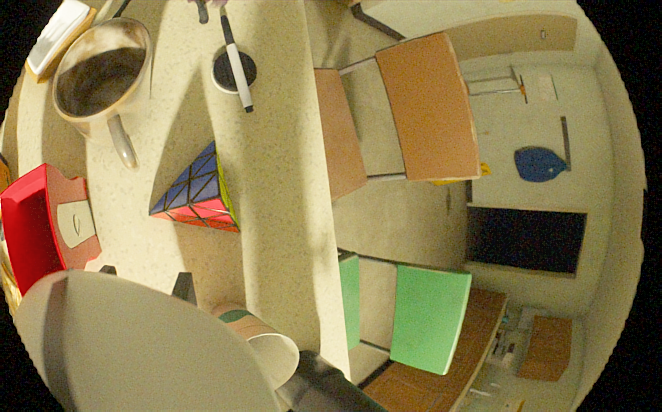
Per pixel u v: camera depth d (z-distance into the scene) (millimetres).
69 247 76
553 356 1027
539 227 10789
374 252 1575
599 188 1170
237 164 237
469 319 2051
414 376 1525
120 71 132
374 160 1529
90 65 87
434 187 2164
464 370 1383
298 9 265
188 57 186
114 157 152
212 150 199
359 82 1422
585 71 855
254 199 252
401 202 1761
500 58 1742
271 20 241
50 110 86
